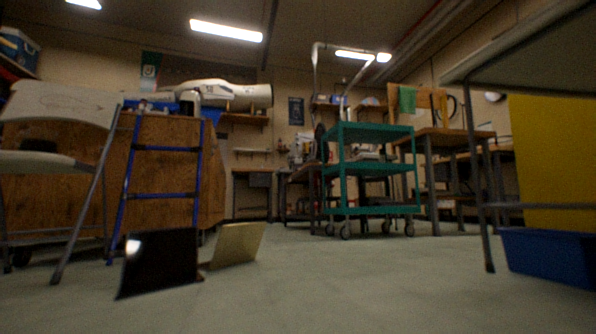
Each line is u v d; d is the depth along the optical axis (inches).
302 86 239.58
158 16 192.07
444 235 95.53
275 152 222.75
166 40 210.41
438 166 175.39
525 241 41.15
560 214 76.34
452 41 194.77
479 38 174.88
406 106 113.74
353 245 70.11
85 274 49.59
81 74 190.88
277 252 61.18
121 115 69.63
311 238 88.70
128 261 39.80
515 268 42.62
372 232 107.33
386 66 229.18
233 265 48.34
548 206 34.96
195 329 22.93
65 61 189.59
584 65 47.19
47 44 188.44
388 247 66.15
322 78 246.98
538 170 81.93
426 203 95.78
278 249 65.80
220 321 24.18
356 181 241.27
